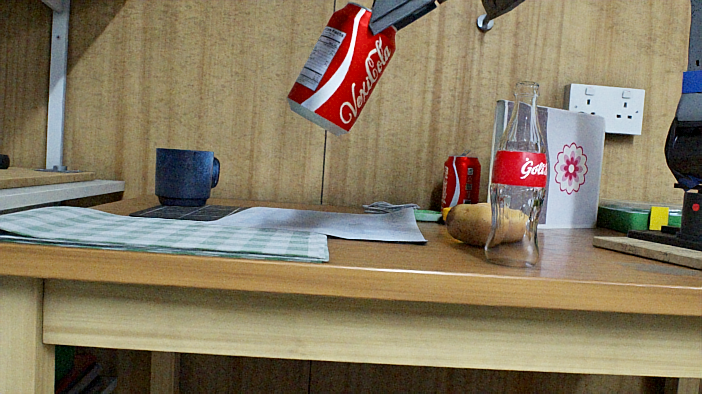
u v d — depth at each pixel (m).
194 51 1.121
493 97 1.150
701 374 0.573
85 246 0.503
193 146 1.132
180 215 0.770
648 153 1.170
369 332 0.556
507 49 1.145
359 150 1.146
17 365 0.533
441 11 1.135
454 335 0.560
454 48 1.140
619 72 1.157
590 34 1.149
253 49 1.125
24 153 1.120
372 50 0.516
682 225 0.712
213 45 1.121
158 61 1.119
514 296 0.514
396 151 1.149
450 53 1.141
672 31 1.156
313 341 0.555
